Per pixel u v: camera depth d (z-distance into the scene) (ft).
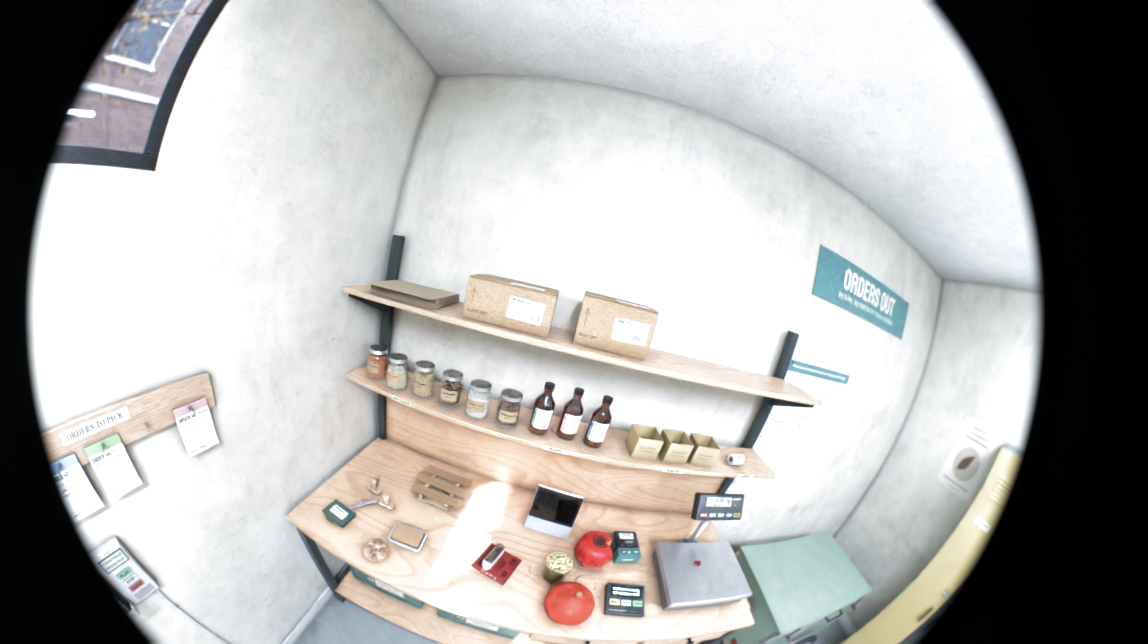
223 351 1.416
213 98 0.705
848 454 2.979
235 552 1.110
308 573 2.135
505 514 3.182
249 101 1.008
